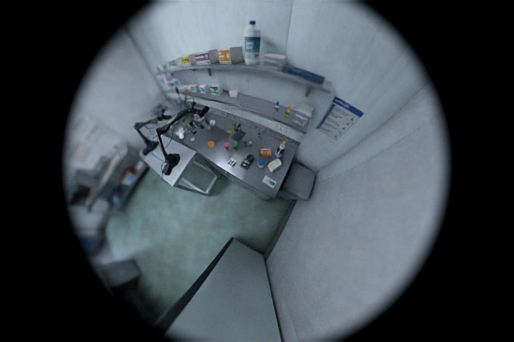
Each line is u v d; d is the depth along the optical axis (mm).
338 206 555
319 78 357
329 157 923
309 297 267
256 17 271
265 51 447
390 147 299
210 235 1352
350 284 177
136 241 1052
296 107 711
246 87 774
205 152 1037
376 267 142
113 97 701
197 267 1070
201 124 1187
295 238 833
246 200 1656
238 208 1588
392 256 117
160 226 1302
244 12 254
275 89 670
